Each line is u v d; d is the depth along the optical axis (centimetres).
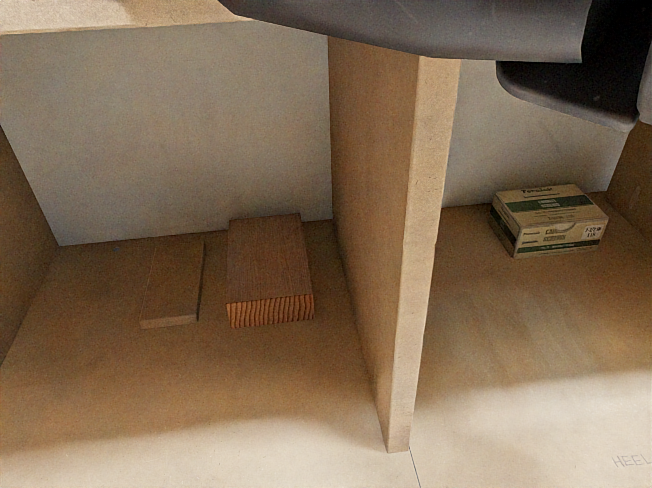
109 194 62.0
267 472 40.8
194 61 53.5
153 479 40.7
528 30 8.0
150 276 58.2
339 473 40.5
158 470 41.3
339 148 51.1
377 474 40.3
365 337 46.7
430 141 23.9
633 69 9.0
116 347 51.7
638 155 62.1
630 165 63.6
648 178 60.8
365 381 47.3
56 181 60.1
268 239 58.8
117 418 45.2
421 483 39.7
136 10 15.1
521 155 66.1
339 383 47.2
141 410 45.7
